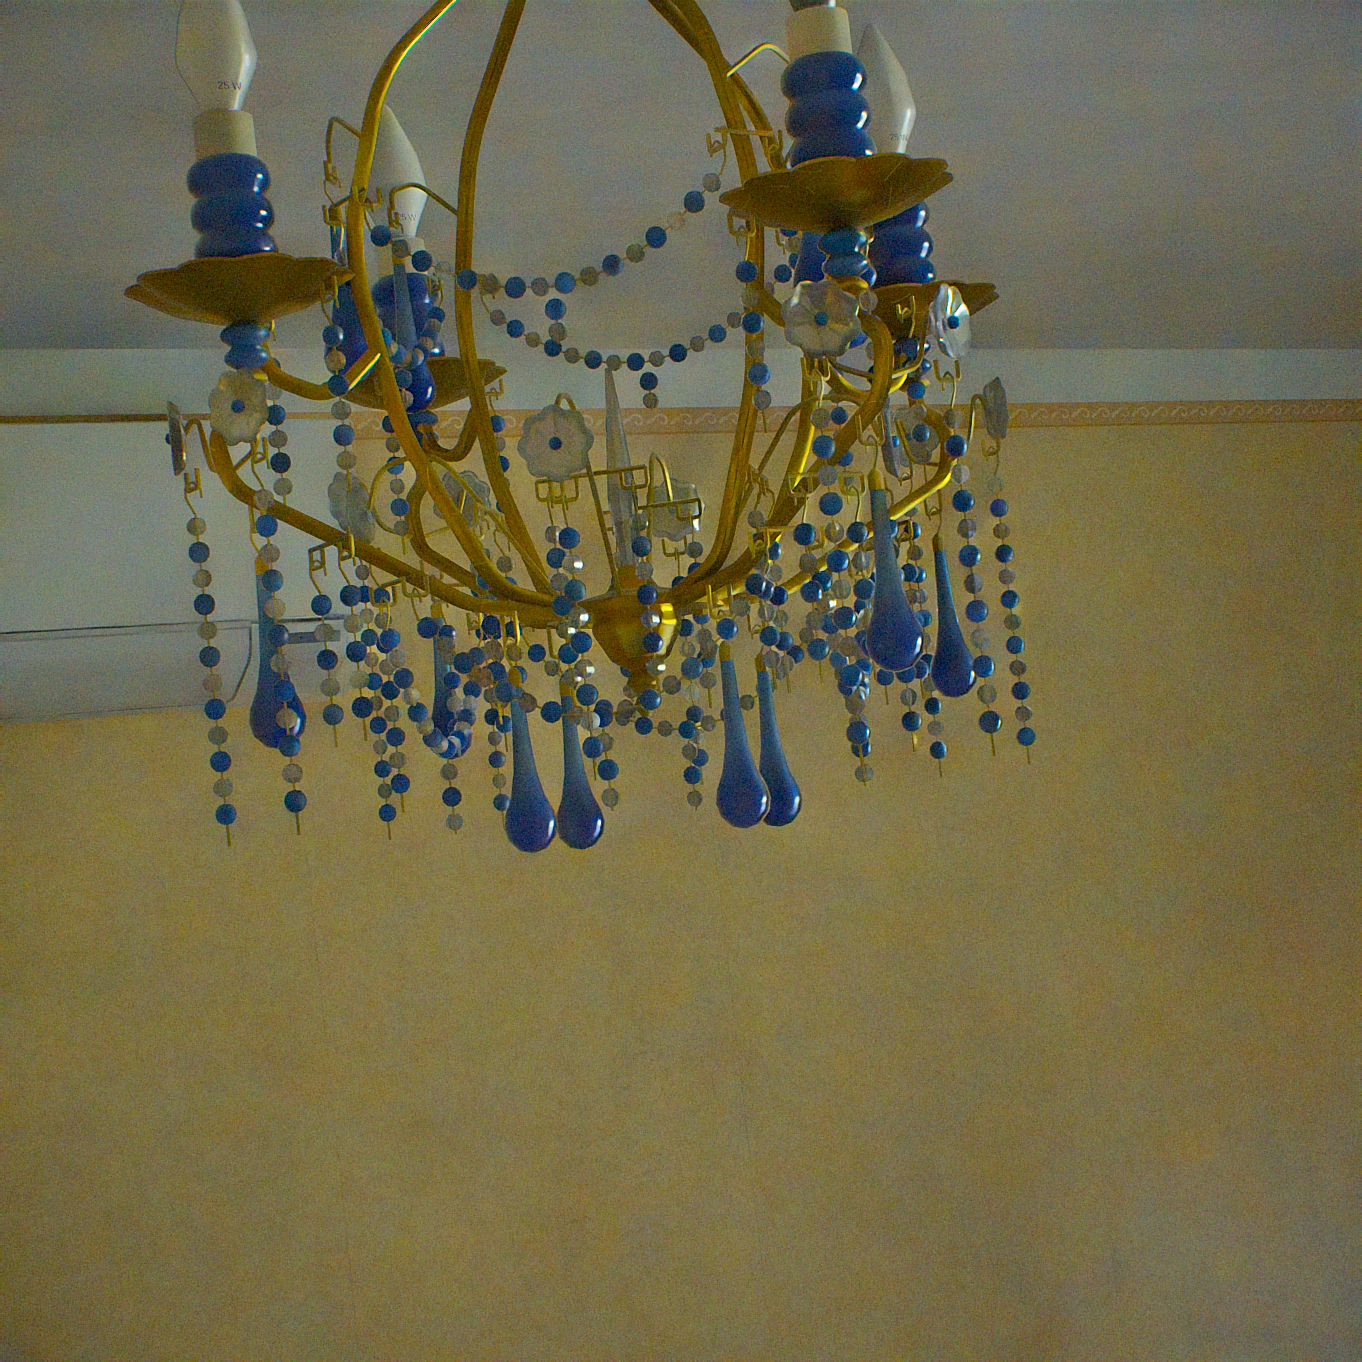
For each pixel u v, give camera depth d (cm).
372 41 199.1
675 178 248.8
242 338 109.3
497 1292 304.9
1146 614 364.2
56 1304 279.8
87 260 254.5
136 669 273.4
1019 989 346.4
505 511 127.4
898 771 340.8
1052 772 353.1
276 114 214.7
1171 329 356.4
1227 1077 362.0
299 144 223.8
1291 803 373.3
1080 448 361.7
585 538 321.9
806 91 104.8
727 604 121.7
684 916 322.8
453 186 242.8
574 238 267.8
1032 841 350.1
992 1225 340.0
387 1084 301.1
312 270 107.9
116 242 249.0
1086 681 357.7
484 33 200.2
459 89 213.5
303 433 283.7
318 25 194.1
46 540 268.1
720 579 113.1
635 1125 316.2
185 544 275.4
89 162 222.1
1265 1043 366.0
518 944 311.3
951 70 223.8
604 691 320.8
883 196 103.6
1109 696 359.3
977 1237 338.7
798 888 331.3
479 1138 306.0
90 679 271.9
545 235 265.1
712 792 326.7
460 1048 306.1
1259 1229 361.7
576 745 124.1
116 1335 282.6
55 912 284.5
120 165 224.0
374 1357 296.6
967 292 127.5
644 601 112.6
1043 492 357.7
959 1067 340.3
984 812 346.8
